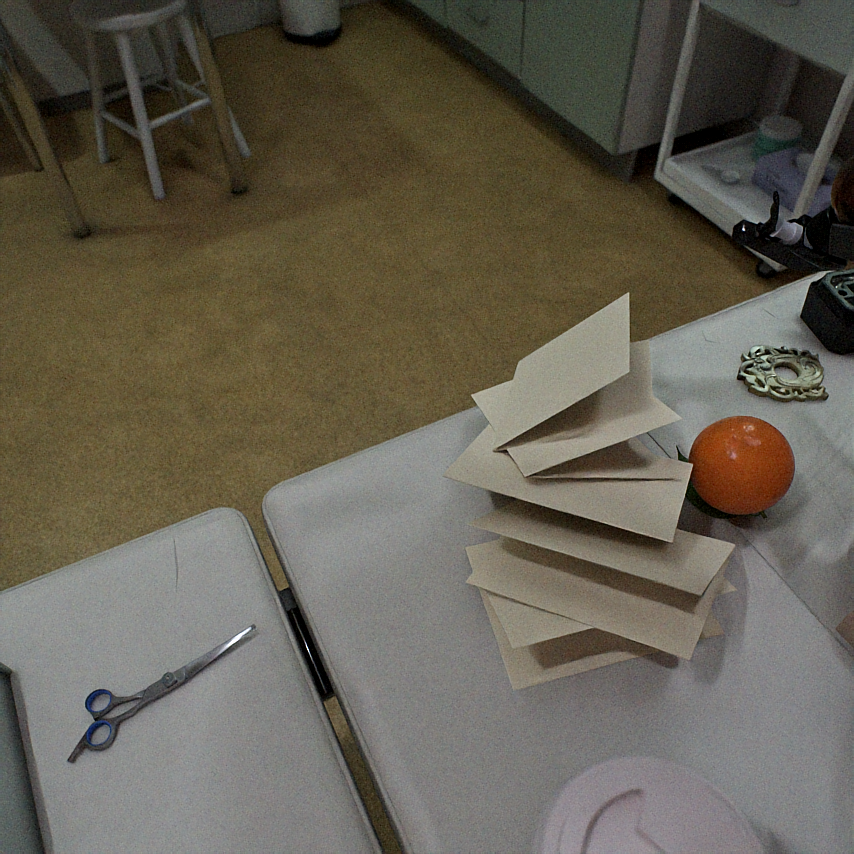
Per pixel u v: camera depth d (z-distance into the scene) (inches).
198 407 61.54
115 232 78.51
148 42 95.22
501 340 65.85
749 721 19.13
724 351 28.10
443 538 23.02
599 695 19.69
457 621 21.19
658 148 86.73
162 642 21.01
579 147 87.32
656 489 20.59
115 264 74.80
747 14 59.98
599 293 69.72
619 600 19.67
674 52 72.55
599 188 81.46
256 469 57.10
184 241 77.06
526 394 23.64
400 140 89.51
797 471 24.32
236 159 79.80
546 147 87.52
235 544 23.17
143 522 54.16
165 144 90.56
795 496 23.68
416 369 63.75
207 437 59.36
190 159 88.00
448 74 100.98
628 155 80.02
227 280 72.56
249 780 18.52
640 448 22.81
